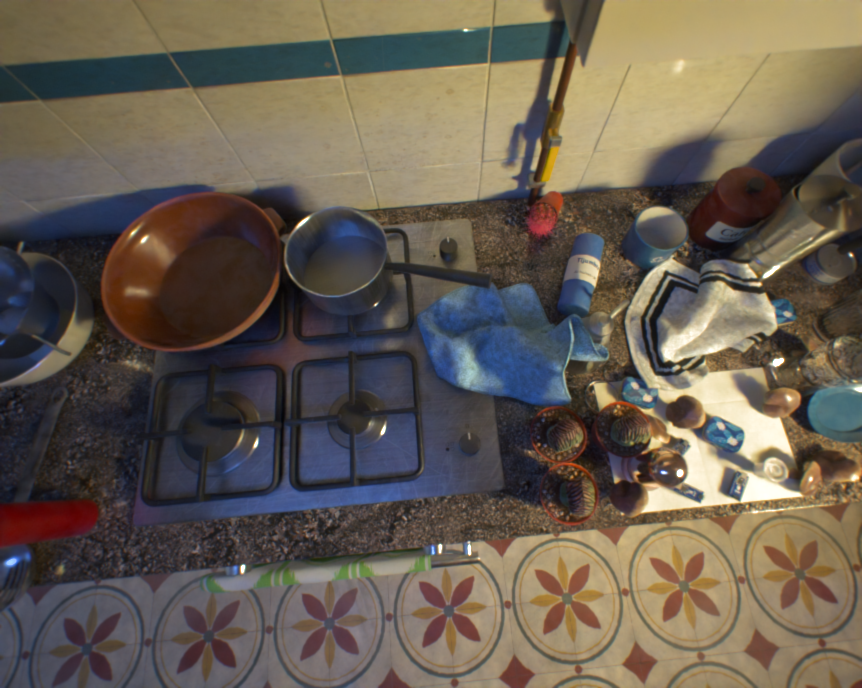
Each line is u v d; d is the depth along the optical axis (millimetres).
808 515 1480
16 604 1423
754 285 726
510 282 787
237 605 1413
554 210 788
